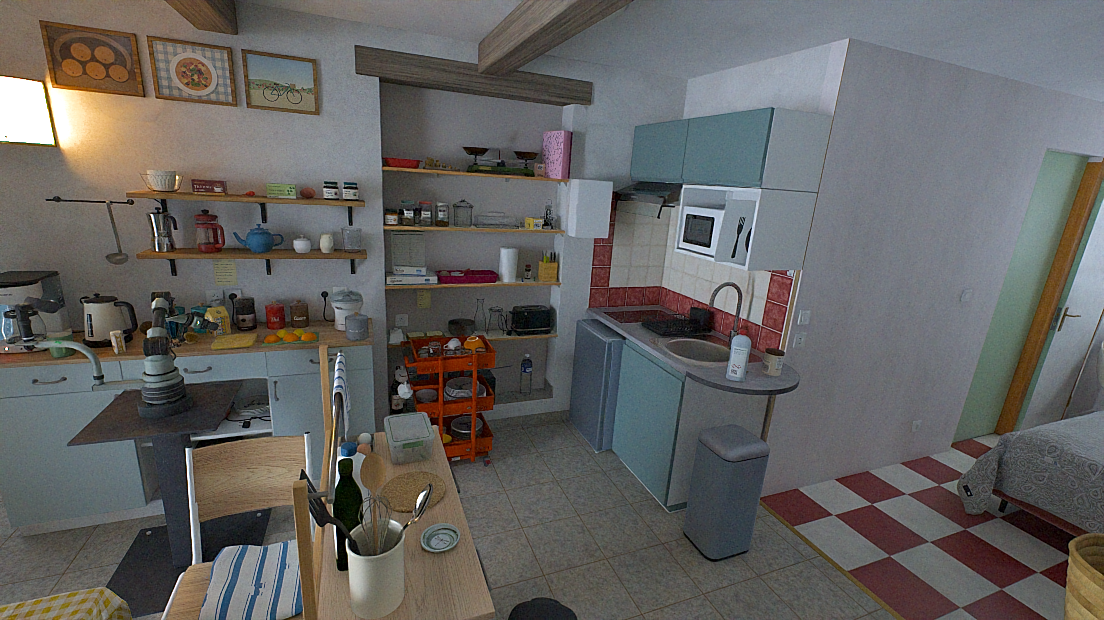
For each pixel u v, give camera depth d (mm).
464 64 2805
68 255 2378
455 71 2797
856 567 2457
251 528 2418
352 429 2697
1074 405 4319
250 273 2695
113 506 2351
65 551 2220
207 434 2467
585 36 2545
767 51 2586
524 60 2458
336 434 1047
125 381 1913
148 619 1925
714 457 2339
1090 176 3452
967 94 2686
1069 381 4133
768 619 2121
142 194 2261
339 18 2531
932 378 3331
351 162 2734
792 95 2588
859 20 2048
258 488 1662
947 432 3606
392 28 2633
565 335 3573
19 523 2224
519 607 1797
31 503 2221
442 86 2828
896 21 2030
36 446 2169
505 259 3270
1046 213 3443
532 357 3723
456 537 1198
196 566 1548
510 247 3339
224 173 2526
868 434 3223
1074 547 1078
